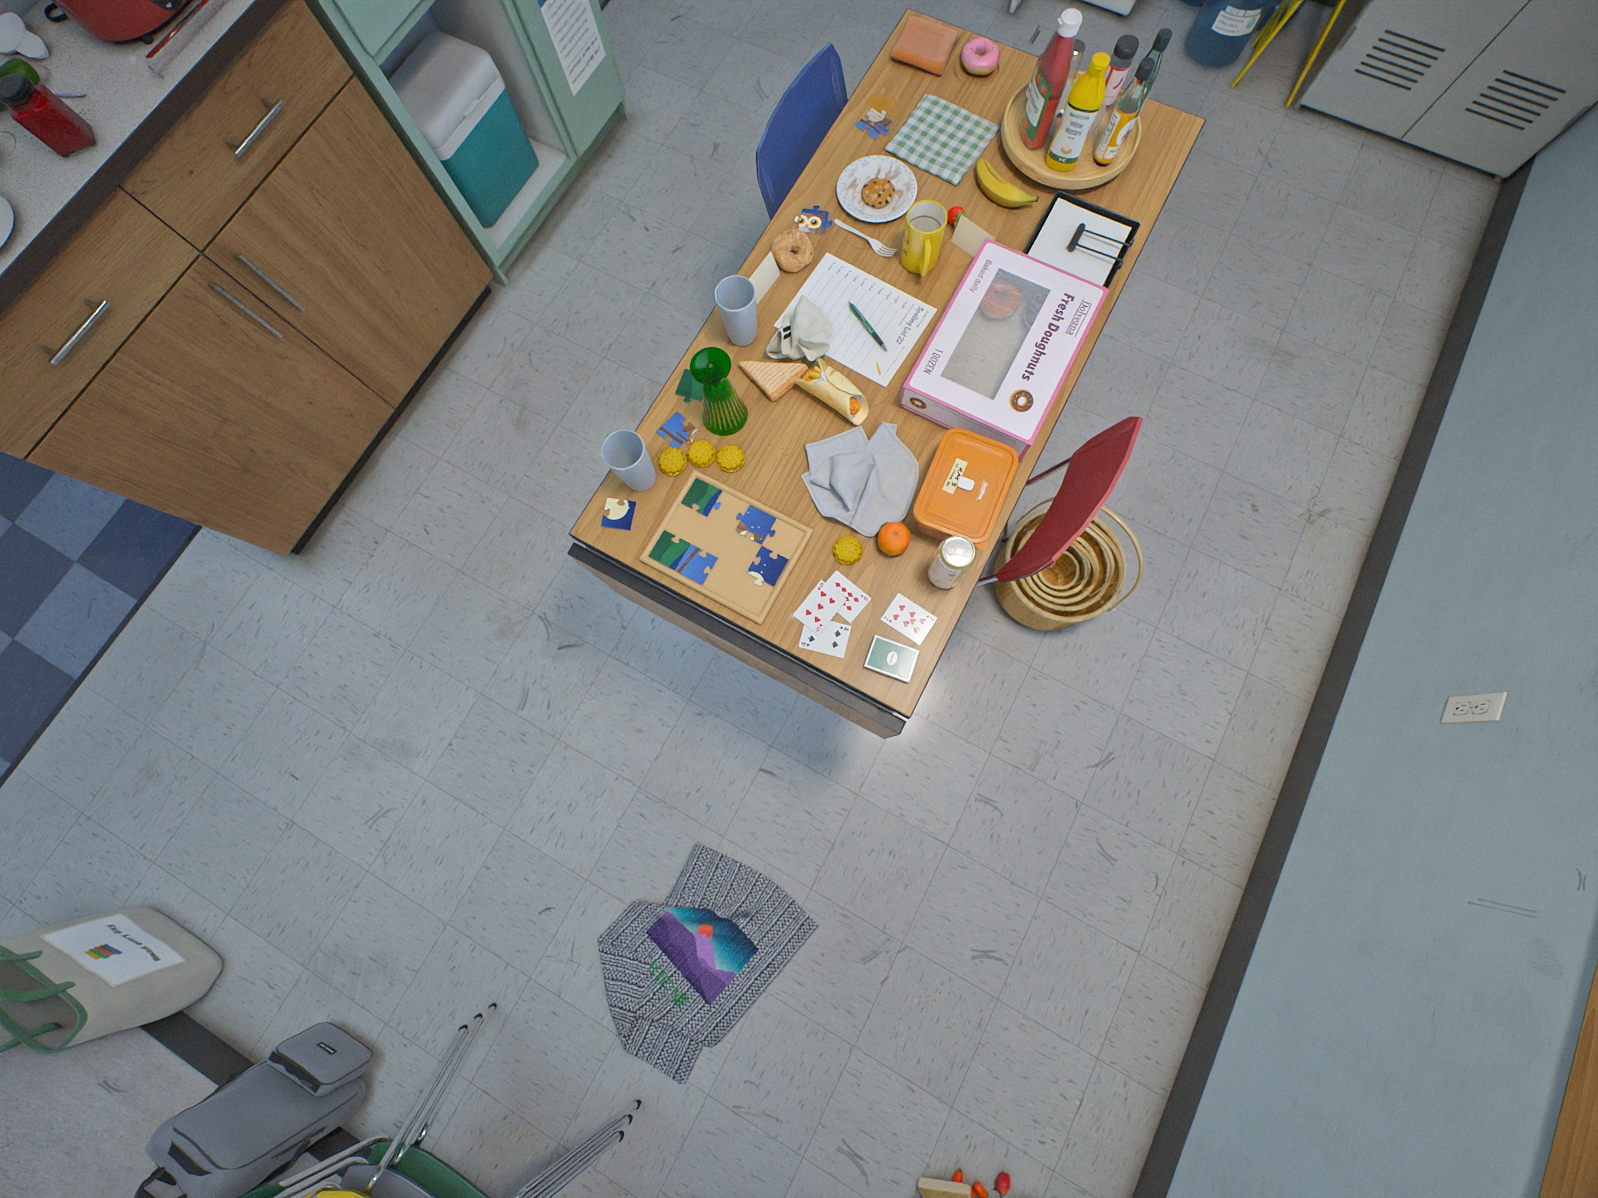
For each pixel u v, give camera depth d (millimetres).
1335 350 1962
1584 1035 870
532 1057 1586
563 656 1814
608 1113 1554
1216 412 1927
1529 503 1386
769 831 1691
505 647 1825
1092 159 1210
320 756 1770
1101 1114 1524
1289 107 2174
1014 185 1240
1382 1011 1154
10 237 1082
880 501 1083
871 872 1661
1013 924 1623
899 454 1116
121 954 1487
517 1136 1548
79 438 1273
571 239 2136
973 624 1801
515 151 1964
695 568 1074
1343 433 1900
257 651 1843
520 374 2025
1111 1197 1485
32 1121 1243
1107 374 1966
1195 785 1686
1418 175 2097
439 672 1814
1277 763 1693
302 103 1347
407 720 1785
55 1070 1350
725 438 1136
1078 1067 1547
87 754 1790
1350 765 1500
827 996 1598
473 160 1851
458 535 1907
